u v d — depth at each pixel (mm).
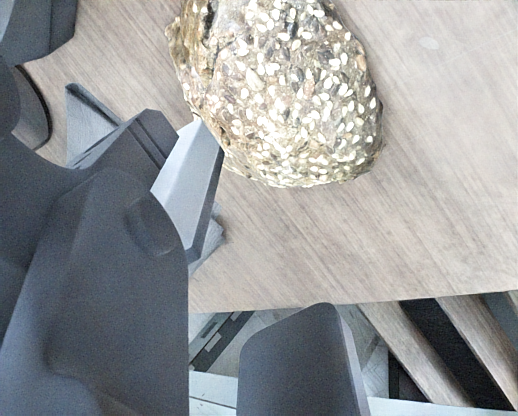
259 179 234
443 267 243
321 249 295
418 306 593
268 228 314
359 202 250
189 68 213
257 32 177
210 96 198
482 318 525
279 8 173
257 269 357
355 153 198
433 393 627
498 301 524
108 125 335
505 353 538
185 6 207
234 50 182
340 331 86
